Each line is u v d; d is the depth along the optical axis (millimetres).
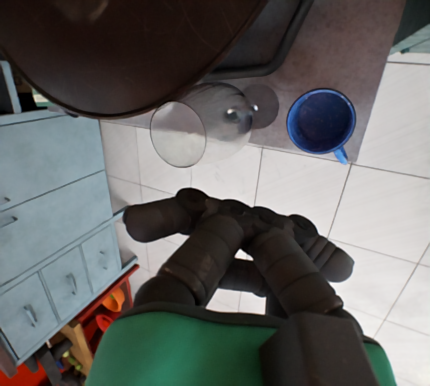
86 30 305
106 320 1954
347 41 303
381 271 998
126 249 1785
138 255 1745
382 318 1078
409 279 958
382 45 288
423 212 845
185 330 58
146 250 1677
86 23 301
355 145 346
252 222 106
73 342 1421
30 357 1375
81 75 339
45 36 341
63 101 377
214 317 65
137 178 1438
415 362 1088
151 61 281
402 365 1126
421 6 412
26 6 335
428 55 682
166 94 290
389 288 1010
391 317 1057
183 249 85
